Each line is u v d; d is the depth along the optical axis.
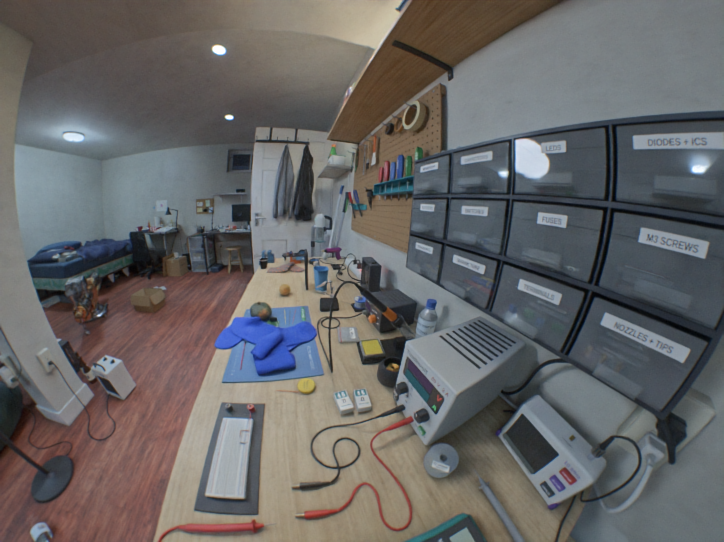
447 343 0.265
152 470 0.271
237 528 0.067
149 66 0.577
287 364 0.362
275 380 0.328
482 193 0.250
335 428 0.245
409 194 0.624
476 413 0.246
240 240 3.306
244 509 0.093
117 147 1.497
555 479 0.079
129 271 2.217
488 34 0.217
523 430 0.160
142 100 0.888
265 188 1.812
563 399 0.174
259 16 0.436
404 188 0.644
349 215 1.425
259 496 0.116
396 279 0.780
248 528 0.071
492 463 0.158
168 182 2.476
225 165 2.853
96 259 1.274
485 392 0.217
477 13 0.174
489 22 0.185
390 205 0.758
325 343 0.476
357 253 1.261
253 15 0.421
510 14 0.147
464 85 0.354
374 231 0.921
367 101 0.637
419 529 0.091
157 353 0.942
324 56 1.022
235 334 0.436
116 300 1.333
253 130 2.380
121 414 0.403
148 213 2.427
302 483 0.144
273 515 0.097
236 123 2.039
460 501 0.116
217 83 1.109
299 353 0.421
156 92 0.886
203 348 1.179
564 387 0.179
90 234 1.630
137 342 0.943
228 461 0.144
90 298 0.847
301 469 0.168
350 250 1.417
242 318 0.501
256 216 1.840
